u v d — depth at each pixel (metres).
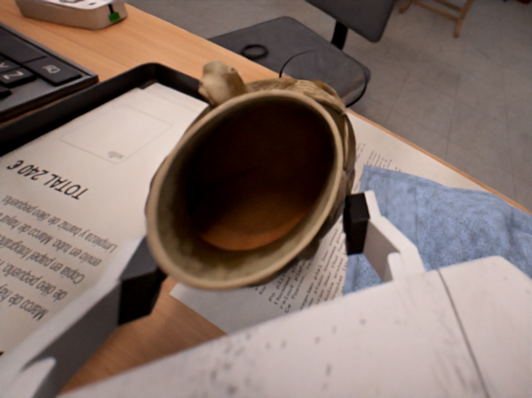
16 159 0.260
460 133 1.428
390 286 0.098
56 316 0.090
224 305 0.223
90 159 0.270
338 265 0.257
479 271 0.108
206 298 0.224
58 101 0.283
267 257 0.107
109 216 0.242
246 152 0.164
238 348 0.080
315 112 0.127
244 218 0.154
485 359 0.086
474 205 0.296
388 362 0.081
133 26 0.422
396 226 0.291
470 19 2.791
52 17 0.386
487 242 0.257
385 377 0.079
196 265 0.100
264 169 0.164
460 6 3.029
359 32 0.901
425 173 0.353
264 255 0.108
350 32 1.912
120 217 0.243
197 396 0.072
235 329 0.216
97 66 0.355
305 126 0.177
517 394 0.082
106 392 0.072
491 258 0.115
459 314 0.094
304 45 0.948
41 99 0.302
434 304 0.095
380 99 1.451
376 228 0.126
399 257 0.114
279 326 0.085
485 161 1.334
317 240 0.130
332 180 0.119
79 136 0.283
